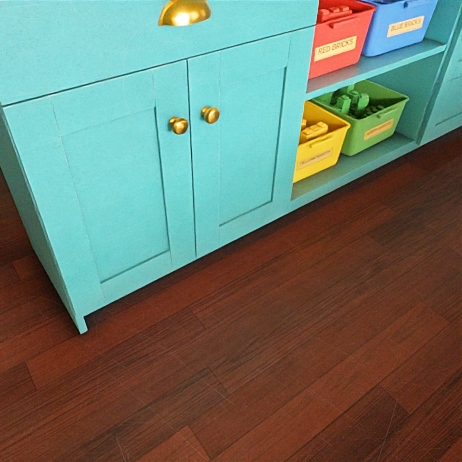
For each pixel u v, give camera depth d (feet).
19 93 2.075
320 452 2.732
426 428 2.841
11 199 4.665
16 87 2.052
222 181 3.323
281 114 3.269
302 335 3.375
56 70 2.117
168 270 3.494
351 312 3.536
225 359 3.222
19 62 2.000
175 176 2.970
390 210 4.504
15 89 2.054
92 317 3.510
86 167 2.548
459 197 4.665
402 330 3.406
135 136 2.630
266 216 3.895
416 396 3.003
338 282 3.776
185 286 3.748
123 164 2.692
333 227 4.310
